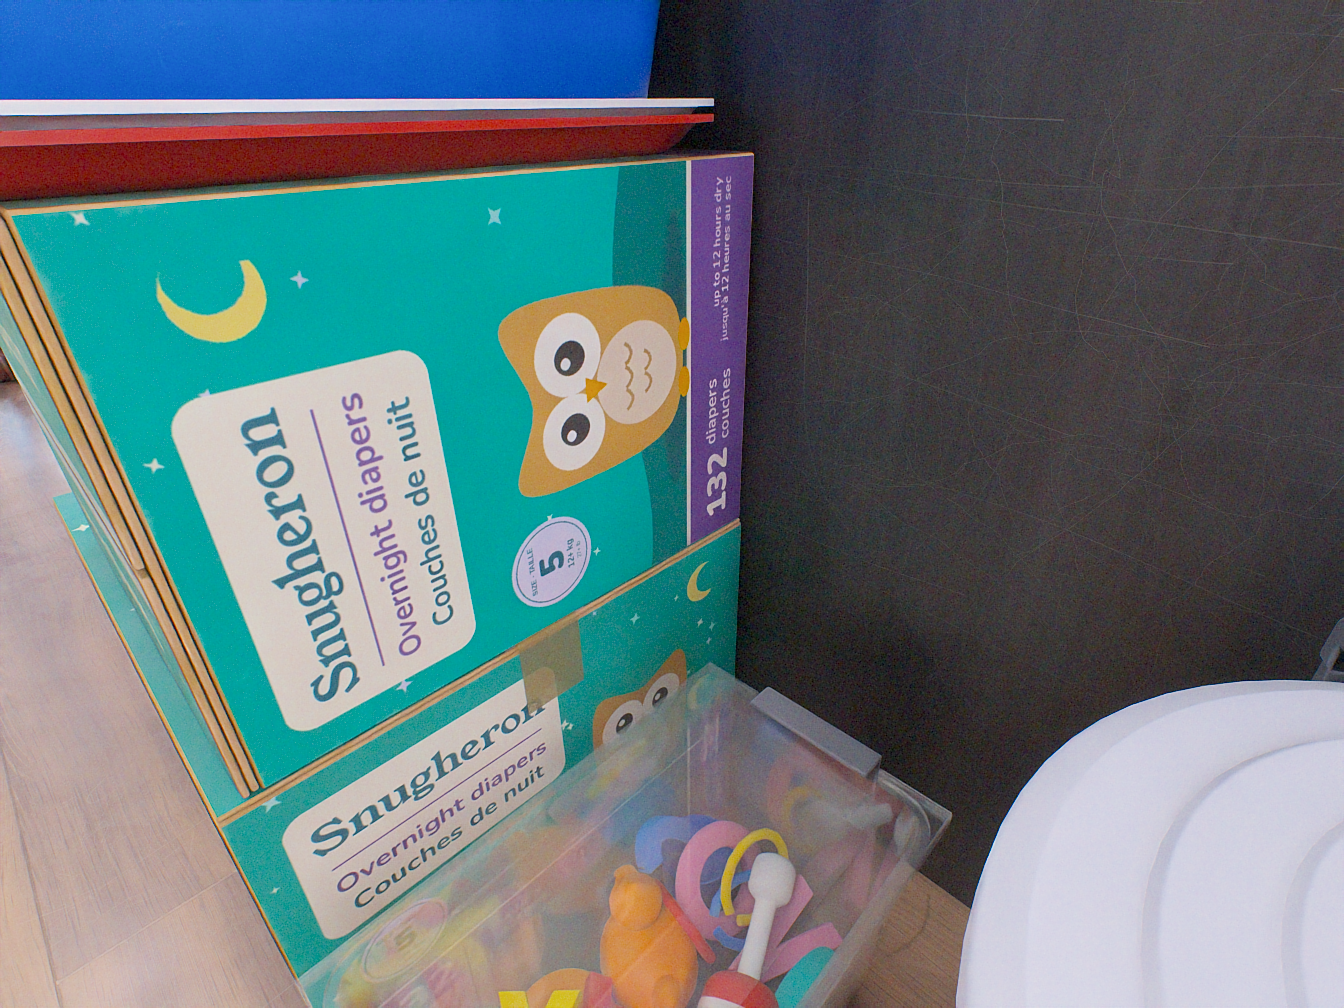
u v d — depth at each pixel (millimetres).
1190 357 335
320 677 360
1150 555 380
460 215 329
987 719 494
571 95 399
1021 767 489
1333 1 264
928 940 553
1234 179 302
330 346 308
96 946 553
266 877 375
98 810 660
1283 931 168
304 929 406
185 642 307
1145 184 324
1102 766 221
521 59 369
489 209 339
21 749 723
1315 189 286
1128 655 408
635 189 397
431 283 330
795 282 476
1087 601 413
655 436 480
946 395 429
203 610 307
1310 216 289
